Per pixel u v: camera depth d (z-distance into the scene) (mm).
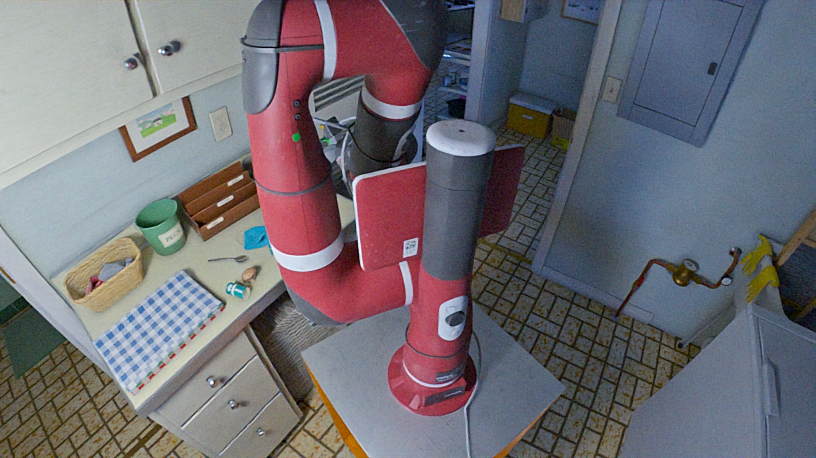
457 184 420
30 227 704
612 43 1277
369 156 574
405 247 525
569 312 2017
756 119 1085
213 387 850
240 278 960
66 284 781
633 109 1286
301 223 436
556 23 3202
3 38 370
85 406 1397
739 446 660
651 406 1336
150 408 678
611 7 1185
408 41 355
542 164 3239
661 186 1491
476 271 2245
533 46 3484
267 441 1241
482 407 768
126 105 605
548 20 3228
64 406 1373
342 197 1245
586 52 3210
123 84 582
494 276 2218
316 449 1421
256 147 373
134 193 960
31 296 748
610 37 1256
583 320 1973
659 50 1100
